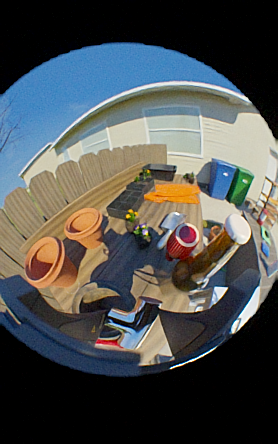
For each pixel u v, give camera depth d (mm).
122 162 756
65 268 191
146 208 470
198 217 349
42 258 217
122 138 2662
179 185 607
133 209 417
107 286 145
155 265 245
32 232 305
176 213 393
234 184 1154
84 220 364
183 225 129
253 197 956
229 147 1001
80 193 509
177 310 120
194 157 1867
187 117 1257
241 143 636
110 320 54
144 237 269
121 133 2547
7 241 186
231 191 1327
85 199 457
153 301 81
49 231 321
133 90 1057
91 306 139
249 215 443
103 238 366
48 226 316
